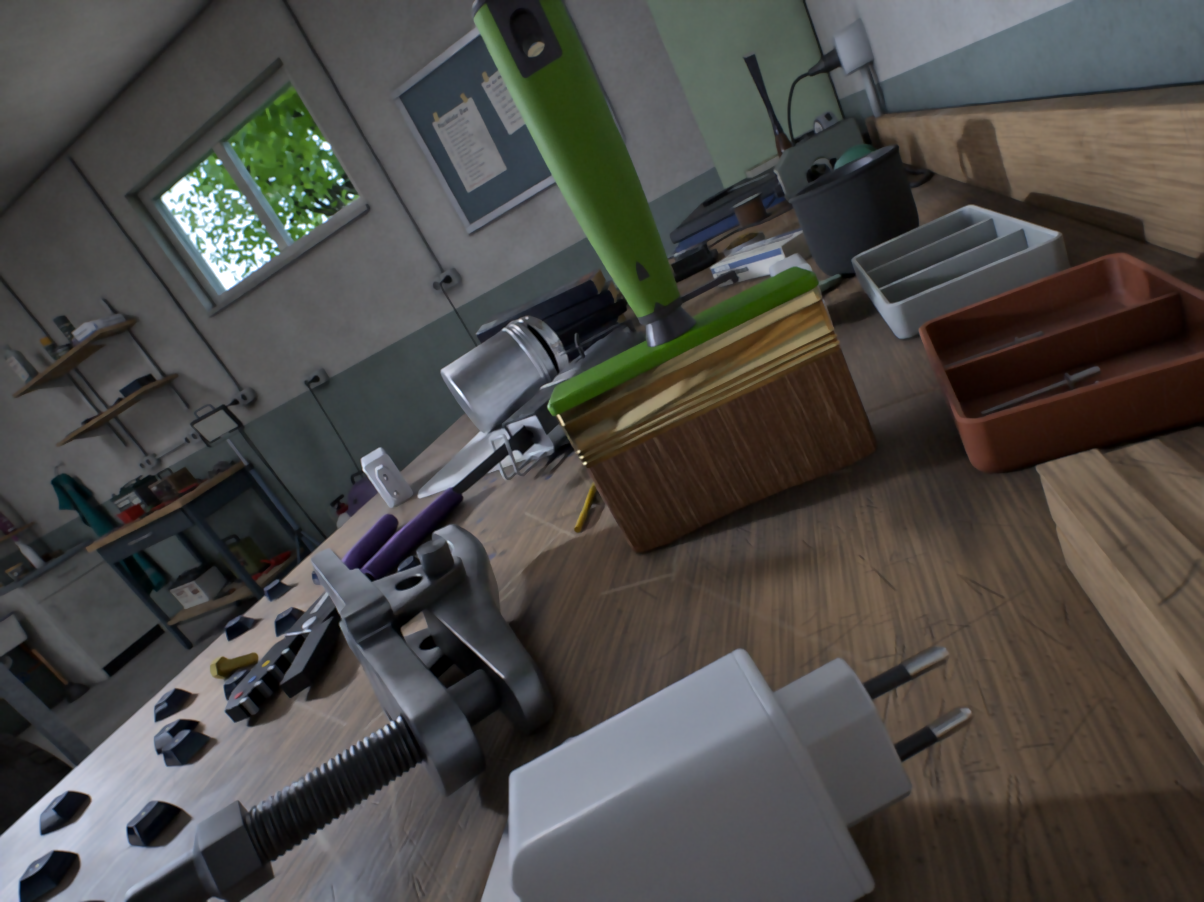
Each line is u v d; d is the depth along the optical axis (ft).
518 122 8.452
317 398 11.393
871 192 1.663
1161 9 0.963
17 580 13.501
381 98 8.757
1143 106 0.944
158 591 15.162
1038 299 0.971
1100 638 0.503
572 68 0.756
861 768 0.412
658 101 7.981
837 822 0.393
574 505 1.303
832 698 0.404
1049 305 0.971
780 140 5.060
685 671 0.703
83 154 10.252
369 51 8.516
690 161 8.207
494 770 0.713
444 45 8.266
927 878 0.416
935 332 1.033
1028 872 0.393
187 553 14.254
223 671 1.401
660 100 7.971
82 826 1.102
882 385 1.096
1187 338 0.763
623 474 0.931
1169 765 0.406
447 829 0.668
